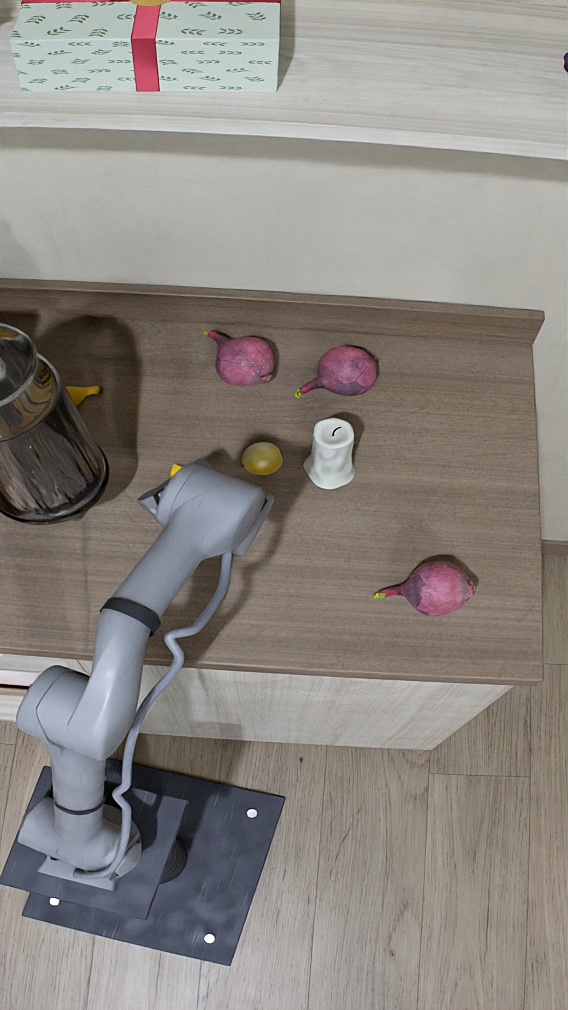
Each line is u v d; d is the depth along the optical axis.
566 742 2.000
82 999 1.716
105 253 1.258
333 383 1.281
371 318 1.340
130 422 1.294
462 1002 1.743
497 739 1.999
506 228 1.169
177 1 0.731
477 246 1.206
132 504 1.239
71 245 1.244
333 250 1.232
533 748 1.992
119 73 0.740
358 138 0.760
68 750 0.813
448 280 1.278
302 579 1.202
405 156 1.061
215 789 1.916
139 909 1.100
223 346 1.292
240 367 1.271
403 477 1.273
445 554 1.225
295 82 0.772
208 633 1.164
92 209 1.173
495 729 2.009
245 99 0.759
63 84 0.749
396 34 0.810
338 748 1.978
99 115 0.746
